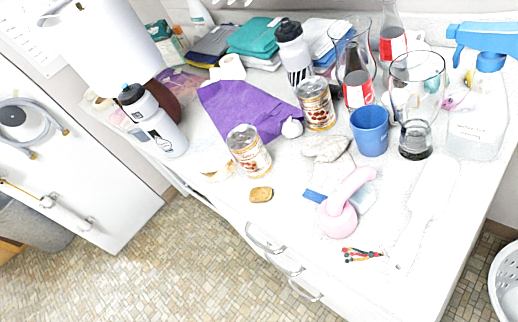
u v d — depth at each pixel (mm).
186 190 1853
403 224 506
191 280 1553
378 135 557
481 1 645
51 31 617
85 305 1686
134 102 701
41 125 1353
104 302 1654
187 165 804
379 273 471
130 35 691
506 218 1085
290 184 642
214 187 717
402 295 441
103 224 1726
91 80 722
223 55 1065
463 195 500
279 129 725
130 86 715
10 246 2130
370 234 515
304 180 635
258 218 616
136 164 1711
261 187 649
